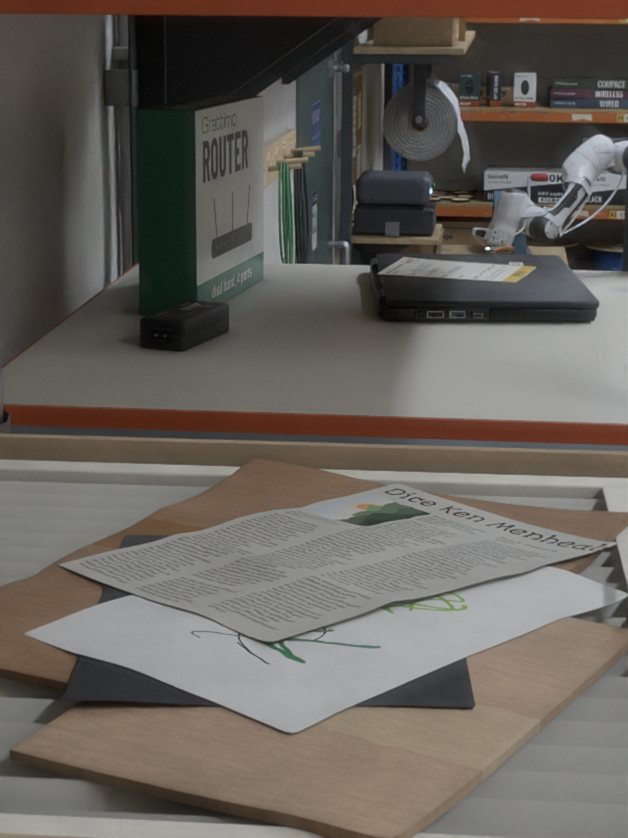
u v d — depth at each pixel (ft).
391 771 1.897
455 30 16.206
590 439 4.339
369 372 4.874
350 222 16.027
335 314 5.720
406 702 2.064
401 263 6.266
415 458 3.141
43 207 5.764
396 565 2.548
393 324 5.560
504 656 2.216
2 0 4.234
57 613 2.365
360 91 18.057
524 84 22.873
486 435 4.365
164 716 2.036
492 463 3.131
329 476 3.029
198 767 1.912
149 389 4.653
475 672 2.161
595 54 24.111
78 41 6.166
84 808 1.923
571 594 2.460
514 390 4.670
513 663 2.195
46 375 4.810
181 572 2.538
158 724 2.017
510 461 3.127
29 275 5.618
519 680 2.144
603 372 4.893
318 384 4.724
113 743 1.977
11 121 5.356
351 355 5.094
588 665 2.197
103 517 2.914
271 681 2.118
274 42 7.259
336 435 4.405
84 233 6.347
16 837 1.699
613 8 4.089
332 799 1.828
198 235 5.585
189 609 2.343
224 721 2.020
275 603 2.368
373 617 2.330
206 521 2.783
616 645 2.262
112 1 4.207
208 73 7.317
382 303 5.651
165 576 2.519
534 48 24.178
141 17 6.593
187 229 5.570
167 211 5.573
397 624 2.305
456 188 24.747
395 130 19.291
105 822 1.799
